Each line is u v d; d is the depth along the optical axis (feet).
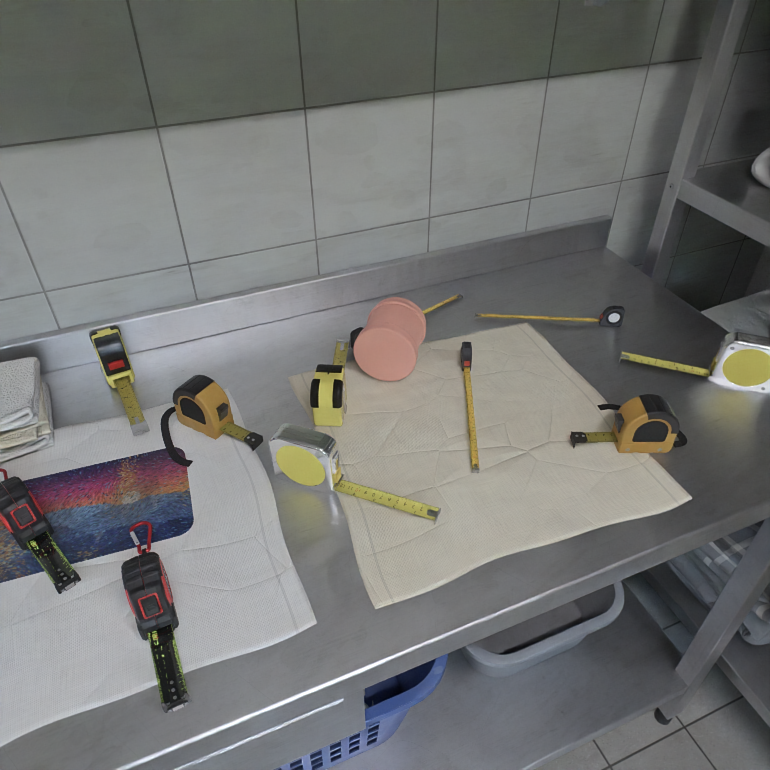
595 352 3.209
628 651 4.316
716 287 4.929
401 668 2.056
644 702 4.056
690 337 3.307
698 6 3.380
